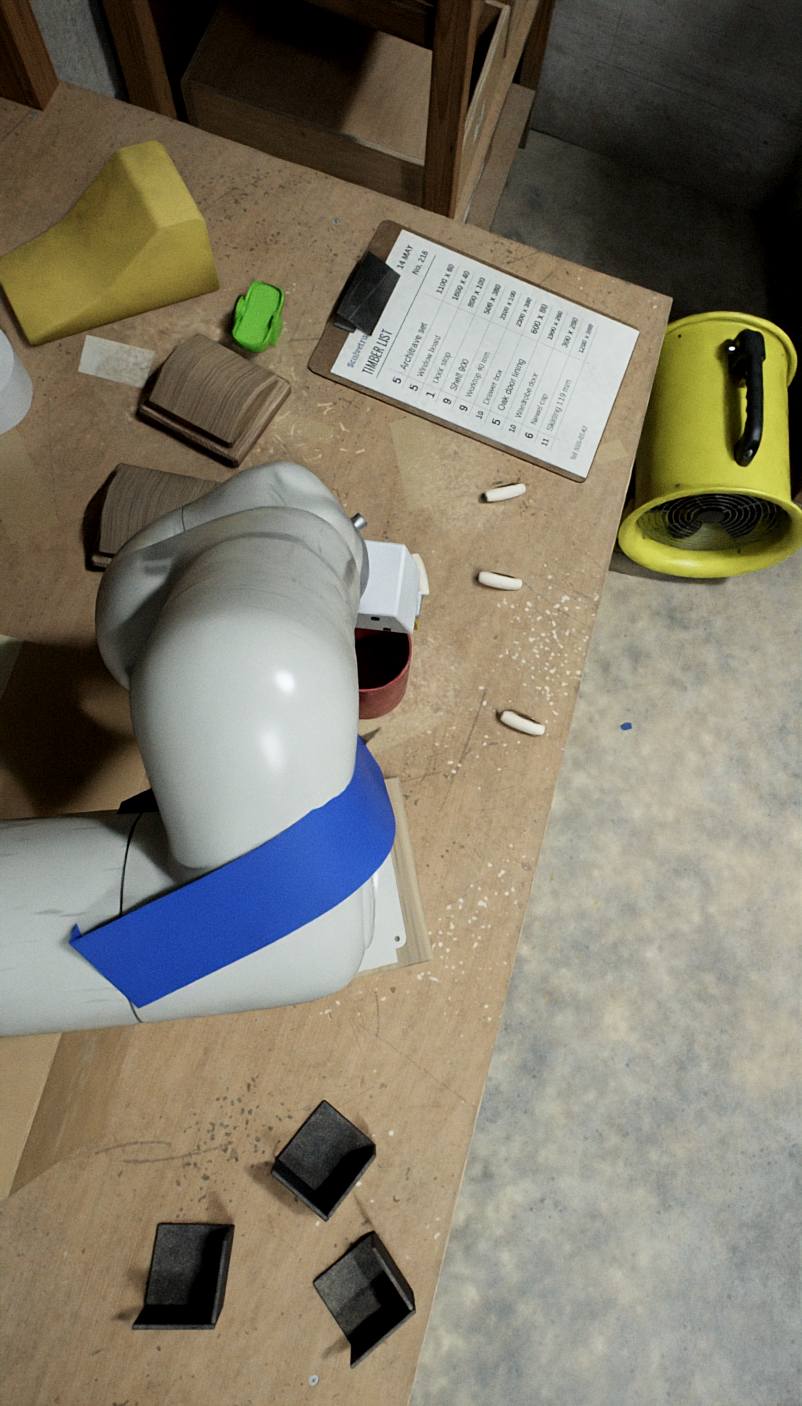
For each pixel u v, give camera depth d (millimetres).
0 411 813
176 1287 678
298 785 284
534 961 1678
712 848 1807
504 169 1972
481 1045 771
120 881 300
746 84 1992
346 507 883
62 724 586
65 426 849
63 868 300
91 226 848
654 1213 1599
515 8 1477
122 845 309
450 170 1199
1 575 800
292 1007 750
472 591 884
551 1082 1626
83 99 951
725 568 1876
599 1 1903
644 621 1916
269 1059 736
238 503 461
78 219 855
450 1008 774
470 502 911
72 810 573
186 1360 670
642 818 1796
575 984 1681
